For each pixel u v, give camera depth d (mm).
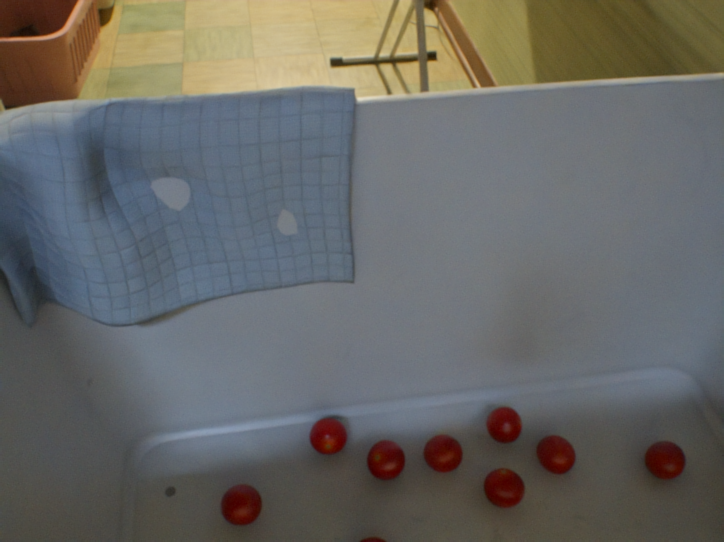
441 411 591
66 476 420
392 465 526
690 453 566
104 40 2178
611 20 1235
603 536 517
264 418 578
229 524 519
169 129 354
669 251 506
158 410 547
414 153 403
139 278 404
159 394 532
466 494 539
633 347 592
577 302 533
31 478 370
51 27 2141
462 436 575
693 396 606
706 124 422
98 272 385
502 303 519
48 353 421
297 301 480
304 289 472
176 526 517
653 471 540
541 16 1533
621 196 456
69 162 340
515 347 564
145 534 512
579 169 433
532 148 414
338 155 383
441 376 577
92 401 488
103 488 485
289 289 470
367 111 376
